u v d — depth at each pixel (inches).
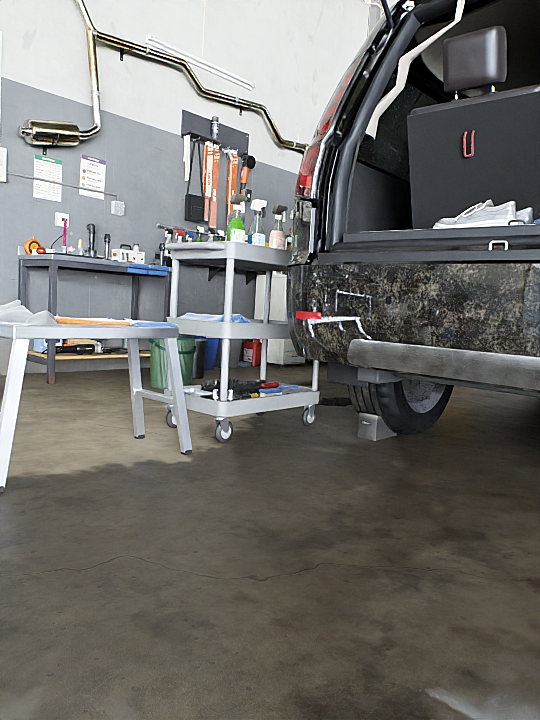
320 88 249.23
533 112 73.85
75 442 93.11
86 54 168.71
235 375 190.03
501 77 76.25
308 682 37.14
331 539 60.27
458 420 132.75
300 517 66.01
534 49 92.72
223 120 210.39
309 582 50.60
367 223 100.23
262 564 53.54
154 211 192.26
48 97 161.75
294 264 83.27
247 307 230.14
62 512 63.27
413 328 67.44
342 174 79.13
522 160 76.42
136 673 37.02
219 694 35.51
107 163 177.51
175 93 193.46
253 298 232.16
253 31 216.67
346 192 80.12
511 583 52.70
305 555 56.03
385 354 70.76
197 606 45.54
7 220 157.00
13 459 81.83
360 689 36.76
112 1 173.01
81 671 36.89
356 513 68.38
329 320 76.61
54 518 61.46
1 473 68.37
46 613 43.28
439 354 65.57
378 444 104.25
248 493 73.24
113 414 116.63
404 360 69.19
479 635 43.79
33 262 153.98
